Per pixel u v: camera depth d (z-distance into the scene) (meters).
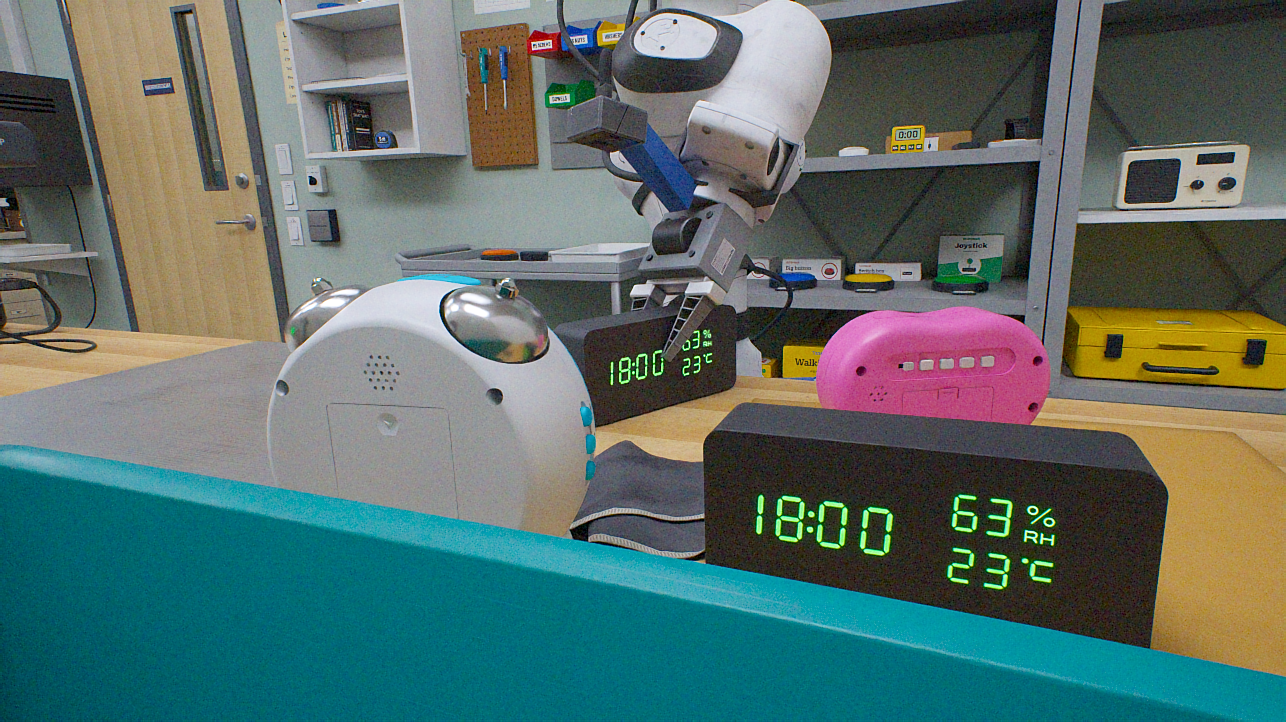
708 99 0.582
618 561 0.122
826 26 1.799
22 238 4.730
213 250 3.139
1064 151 1.465
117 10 3.028
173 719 0.169
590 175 2.369
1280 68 1.651
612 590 0.116
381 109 2.622
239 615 0.154
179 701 0.167
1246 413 0.491
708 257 0.531
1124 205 1.575
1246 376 1.480
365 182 2.745
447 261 2.093
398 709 0.139
